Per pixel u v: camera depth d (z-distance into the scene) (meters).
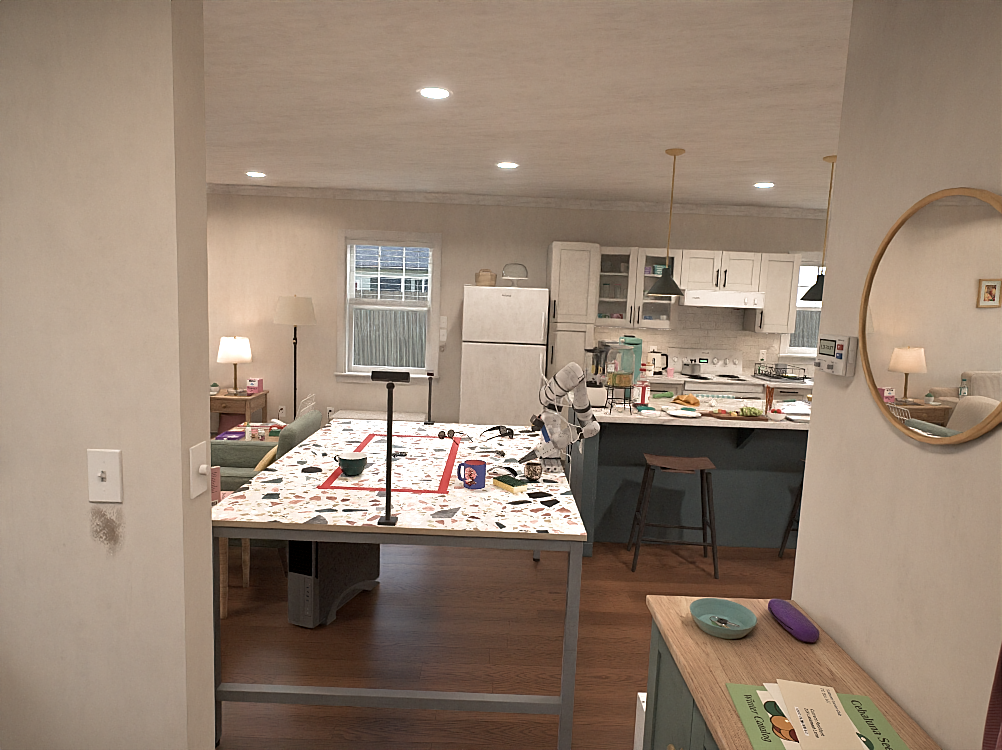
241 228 6.349
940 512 1.157
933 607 1.165
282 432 3.536
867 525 1.374
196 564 1.432
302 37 2.531
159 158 1.265
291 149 4.570
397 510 2.279
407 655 2.849
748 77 2.774
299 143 4.372
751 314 6.303
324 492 2.449
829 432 1.541
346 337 6.499
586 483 3.975
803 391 5.979
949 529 1.133
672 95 3.053
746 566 3.978
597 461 3.958
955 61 1.164
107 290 1.296
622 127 3.646
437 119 3.634
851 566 1.428
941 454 1.160
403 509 2.292
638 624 3.207
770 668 1.331
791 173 4.702
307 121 3.792
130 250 1.287
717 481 4.237
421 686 2.629
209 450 1.476
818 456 1.587
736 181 5.083
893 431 1.299
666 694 1.513
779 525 4.278
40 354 1.311
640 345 4.543
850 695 1.242
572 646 2.175
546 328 5.684
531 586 3.581
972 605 1.074
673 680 1.438
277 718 2.398
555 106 3.301
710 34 2.350
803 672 1.321
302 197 6.317
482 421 5.784
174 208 1.277
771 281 6.159
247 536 2.133
